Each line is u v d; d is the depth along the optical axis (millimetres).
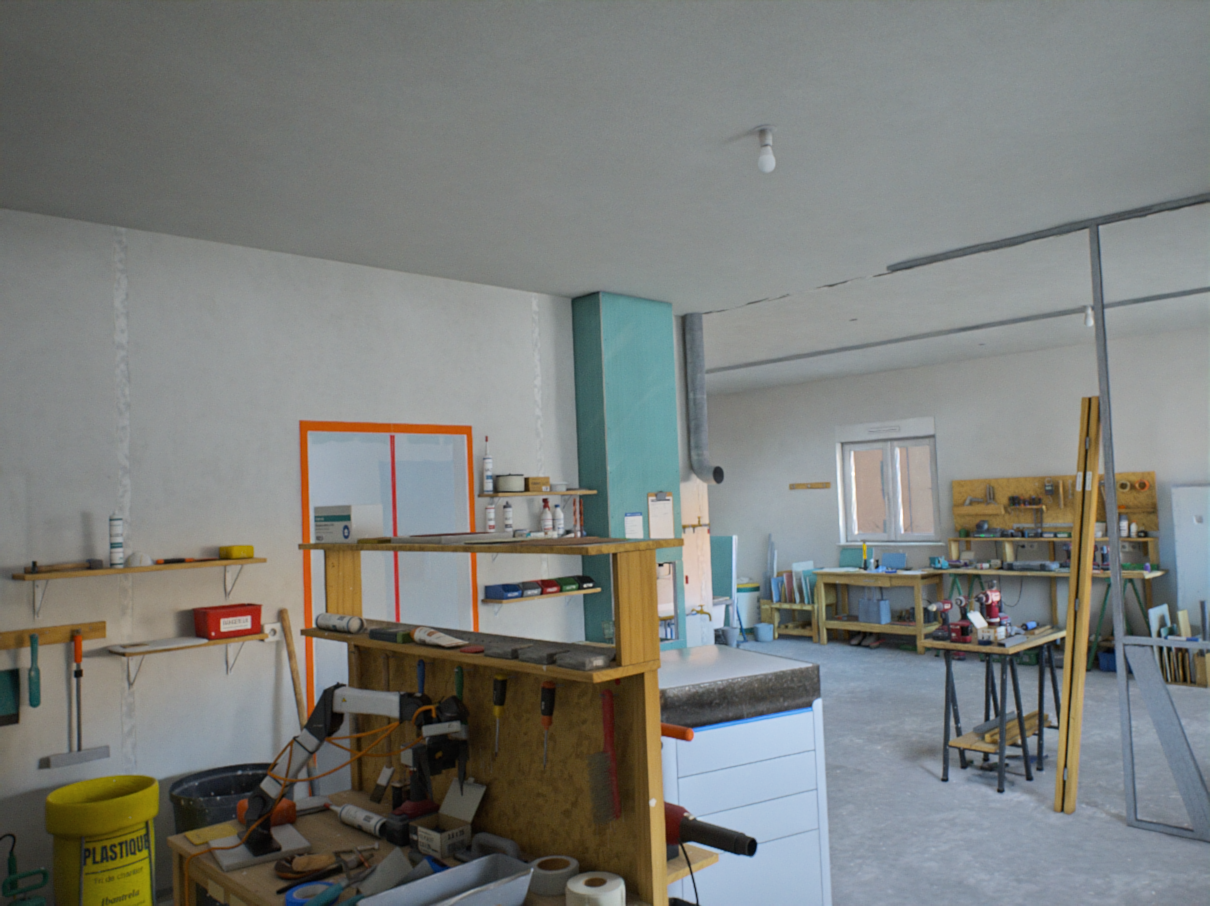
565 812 2268
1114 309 7120
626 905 2042
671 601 6427
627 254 4950
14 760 3745
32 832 3773
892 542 10343
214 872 2358
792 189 4002
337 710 2427
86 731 3927
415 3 2408
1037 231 4828
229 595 4356
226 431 4406
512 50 2678
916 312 6914
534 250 4798
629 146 3441
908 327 7542
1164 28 2706
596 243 4715
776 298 6212
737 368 9375
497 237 4539
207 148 3298
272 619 4502
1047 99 3172
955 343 8484
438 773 2358
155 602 4145
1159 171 3963
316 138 3249
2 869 3696
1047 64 2907
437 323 5253
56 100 2876
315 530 2879
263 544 4494
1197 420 8148
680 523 6129
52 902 3806
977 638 5432
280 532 4556
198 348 4340
